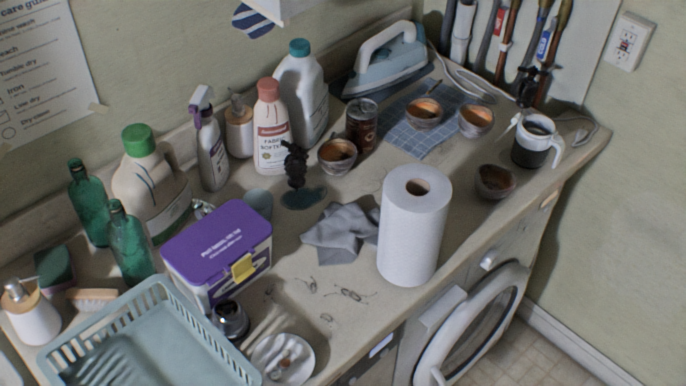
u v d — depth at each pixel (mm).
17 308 1111
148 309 1216
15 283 1088
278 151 1441
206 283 1143
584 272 1955
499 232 1404
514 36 1670
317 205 1432
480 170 1449
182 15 1292
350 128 1493
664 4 1354
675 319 1783
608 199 1739
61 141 1259
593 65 1540
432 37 1917
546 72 1533
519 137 1473
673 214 1609
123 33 1220
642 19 1395
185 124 1458
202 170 1406
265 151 1434
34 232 1314
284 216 1409
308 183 1477
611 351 2051
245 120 1447
